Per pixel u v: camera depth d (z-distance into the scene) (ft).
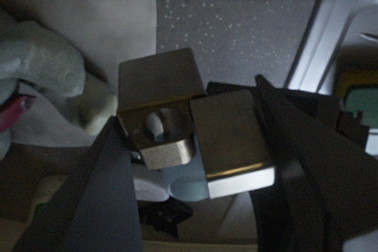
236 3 0.839
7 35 0.649
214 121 0.389
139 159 1.333
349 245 0.172
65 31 0.890
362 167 0.209
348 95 0.946
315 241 0.241
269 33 0.906
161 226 1.580
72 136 1.225
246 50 0.952
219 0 0.833
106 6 0.838
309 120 0.277
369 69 0.999
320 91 1.081
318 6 0.819
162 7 0.850
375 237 0.170
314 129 0.265
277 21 0.875
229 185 0.353
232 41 0.930
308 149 0.247
